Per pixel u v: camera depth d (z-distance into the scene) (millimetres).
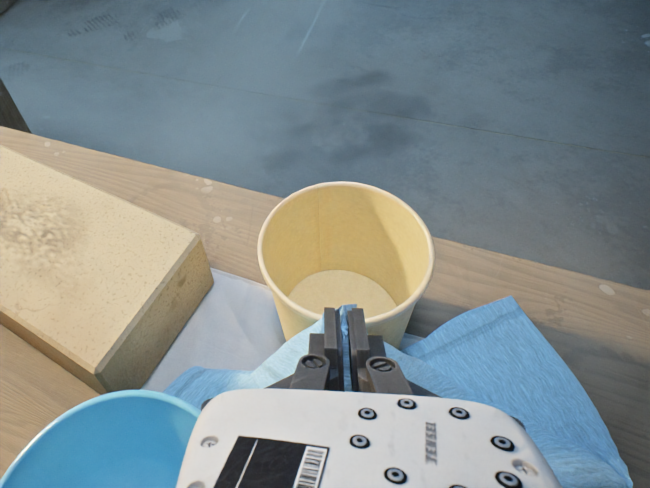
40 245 391
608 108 1583
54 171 444
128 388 354
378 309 372
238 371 351
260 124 1793
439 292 385
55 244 389
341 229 367
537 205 1402
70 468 314
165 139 1823
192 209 476
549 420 304
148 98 1994
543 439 288
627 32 1787
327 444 148
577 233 1330
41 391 385
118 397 304
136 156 1790
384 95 1784
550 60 1761
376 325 284
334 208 353
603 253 1284
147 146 1814
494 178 1482
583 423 299
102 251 377
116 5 2513
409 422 156
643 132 1504
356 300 379
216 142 1770
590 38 1799
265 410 168
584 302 363
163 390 369
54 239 392
